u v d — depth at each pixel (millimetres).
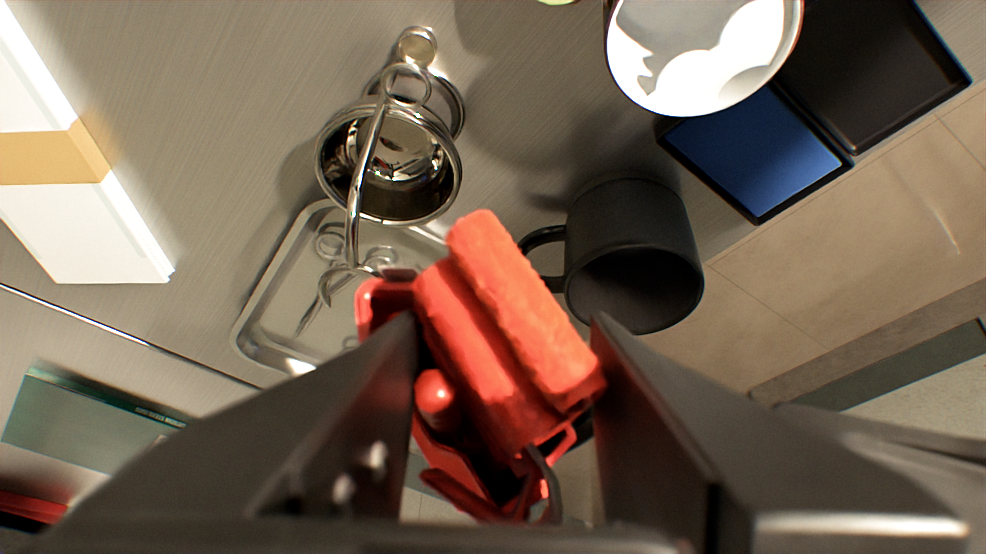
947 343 1704
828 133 400
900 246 1637
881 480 66
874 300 1792
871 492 64
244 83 411
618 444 108
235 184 475
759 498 63
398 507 118
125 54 401
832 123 400
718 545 67
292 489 69
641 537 56
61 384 731
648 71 332
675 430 79
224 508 60
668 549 56
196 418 786
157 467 68
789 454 72
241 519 59
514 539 56
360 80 404
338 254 522
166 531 57
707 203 458
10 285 583
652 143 424
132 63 406
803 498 63
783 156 408
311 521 58
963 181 1477
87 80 417
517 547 56
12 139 436
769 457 71
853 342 1918
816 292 1784
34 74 402
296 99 417
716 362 2054
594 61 384
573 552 55
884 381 1796
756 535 60
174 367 703
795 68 375
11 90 408
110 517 59
